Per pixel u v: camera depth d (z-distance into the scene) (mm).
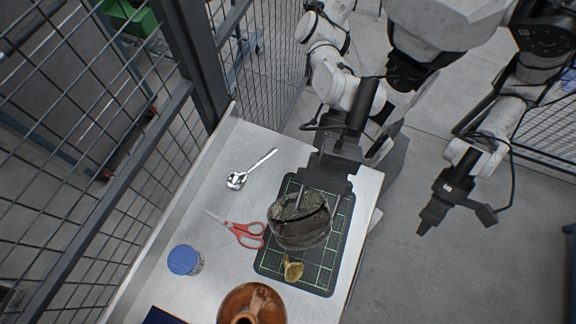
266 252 802
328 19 737
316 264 791
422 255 1671
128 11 2135
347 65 640
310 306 753
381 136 1199
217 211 850
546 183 1851
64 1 1047
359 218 844
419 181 1850
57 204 1773
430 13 660
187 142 1948
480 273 1635
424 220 824
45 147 1298
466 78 2178
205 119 831
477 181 1853
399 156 1731
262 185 882
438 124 2017
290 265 741
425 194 1816
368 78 524
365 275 1626
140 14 2124
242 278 778
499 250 1685
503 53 2277
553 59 658
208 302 754
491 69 2213
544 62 676
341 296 762
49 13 1017
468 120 1752
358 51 2274
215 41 725
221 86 799
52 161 1501
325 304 755
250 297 618
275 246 809
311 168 606
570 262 1661
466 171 756
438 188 822
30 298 483
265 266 788
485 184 1845
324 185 608
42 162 1882
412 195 1813
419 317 1545
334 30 743
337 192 609
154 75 2167
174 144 1941
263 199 865
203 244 812
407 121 2025
